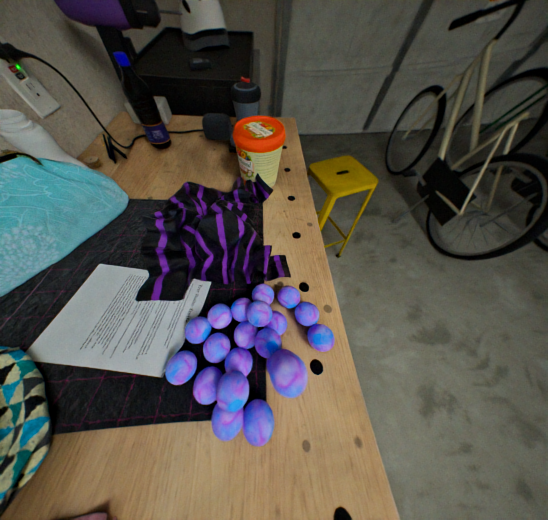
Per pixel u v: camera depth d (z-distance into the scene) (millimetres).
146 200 406
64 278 303
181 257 307
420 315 1170
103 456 201
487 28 1859
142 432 208
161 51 797
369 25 1765
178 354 217
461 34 1860
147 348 247
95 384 228
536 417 942
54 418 214
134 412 214
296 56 1886
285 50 1835
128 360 240
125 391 224
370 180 863
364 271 1336
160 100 578
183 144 545
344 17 1728
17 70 404
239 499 185
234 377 184
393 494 796
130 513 183
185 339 253
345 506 184
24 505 189
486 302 1224
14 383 220
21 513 187
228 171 476
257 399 204
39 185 280
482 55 1212
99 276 304
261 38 1810
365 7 1693
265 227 372
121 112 640
